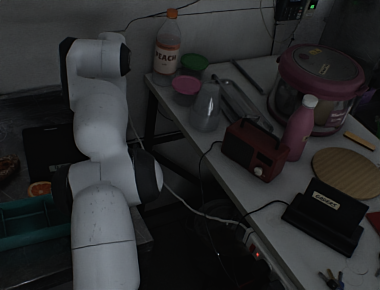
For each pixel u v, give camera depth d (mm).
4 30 1234
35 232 1043
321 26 1863
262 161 1191
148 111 1621
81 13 1311
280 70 1386
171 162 1871
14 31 1250
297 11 1688
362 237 1126
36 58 1336
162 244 2155
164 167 1977
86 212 732
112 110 861
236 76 1631
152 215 2054
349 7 1694
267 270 1047
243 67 1689
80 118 845
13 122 1397
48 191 1201
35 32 1281
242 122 1227
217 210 1924
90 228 721
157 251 2120
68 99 947
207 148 1296
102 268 704
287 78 1351
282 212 1149
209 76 1602
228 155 1272
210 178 2211
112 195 752
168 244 2161
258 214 1130
